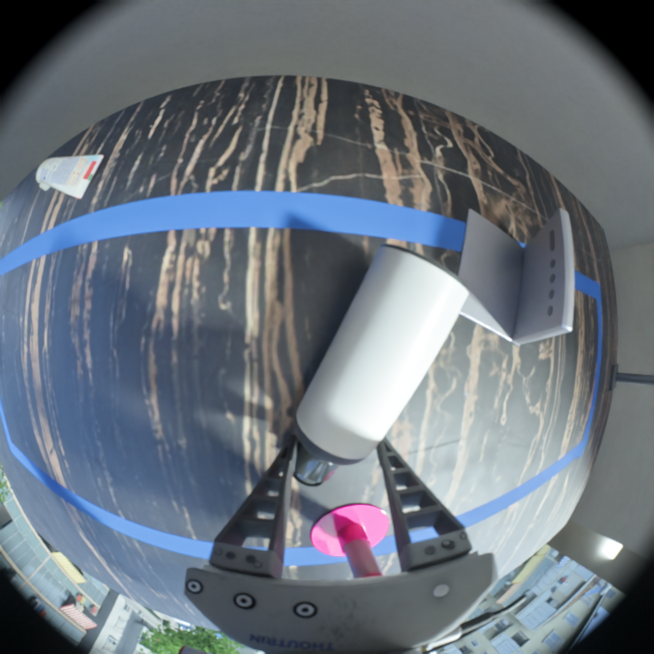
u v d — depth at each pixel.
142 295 0.161
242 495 0.171
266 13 0.085
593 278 0.256
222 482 0.169
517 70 0.098
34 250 0.130
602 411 0.273
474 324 0.202
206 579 0.052
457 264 0.200
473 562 0.051
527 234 0.219
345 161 0.186
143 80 0.144
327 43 0.163
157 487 0.159
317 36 0.147
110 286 0.156
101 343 0.154
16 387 0.119
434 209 0.198
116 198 0.155
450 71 0.177
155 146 0.159
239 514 0.094
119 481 0.152
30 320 0.132
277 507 0.100
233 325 0.173
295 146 0.180
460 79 0.187
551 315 0.136
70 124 0.119
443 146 0.203
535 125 0.207
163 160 0.162
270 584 0.055
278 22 0.110
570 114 0.107
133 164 0.156
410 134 0.197
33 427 0.126
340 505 0.183
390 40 0.143
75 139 0.129
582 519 0.375
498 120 0.249
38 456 0.122
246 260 0.174
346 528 0.177
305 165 0.181
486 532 0.212
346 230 0.185
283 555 0.086
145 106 0.152
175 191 0.165
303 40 0.155
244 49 0.158
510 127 0.251
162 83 0.175
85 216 0.148
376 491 0.187
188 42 0.103
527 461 0.219
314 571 0.178
